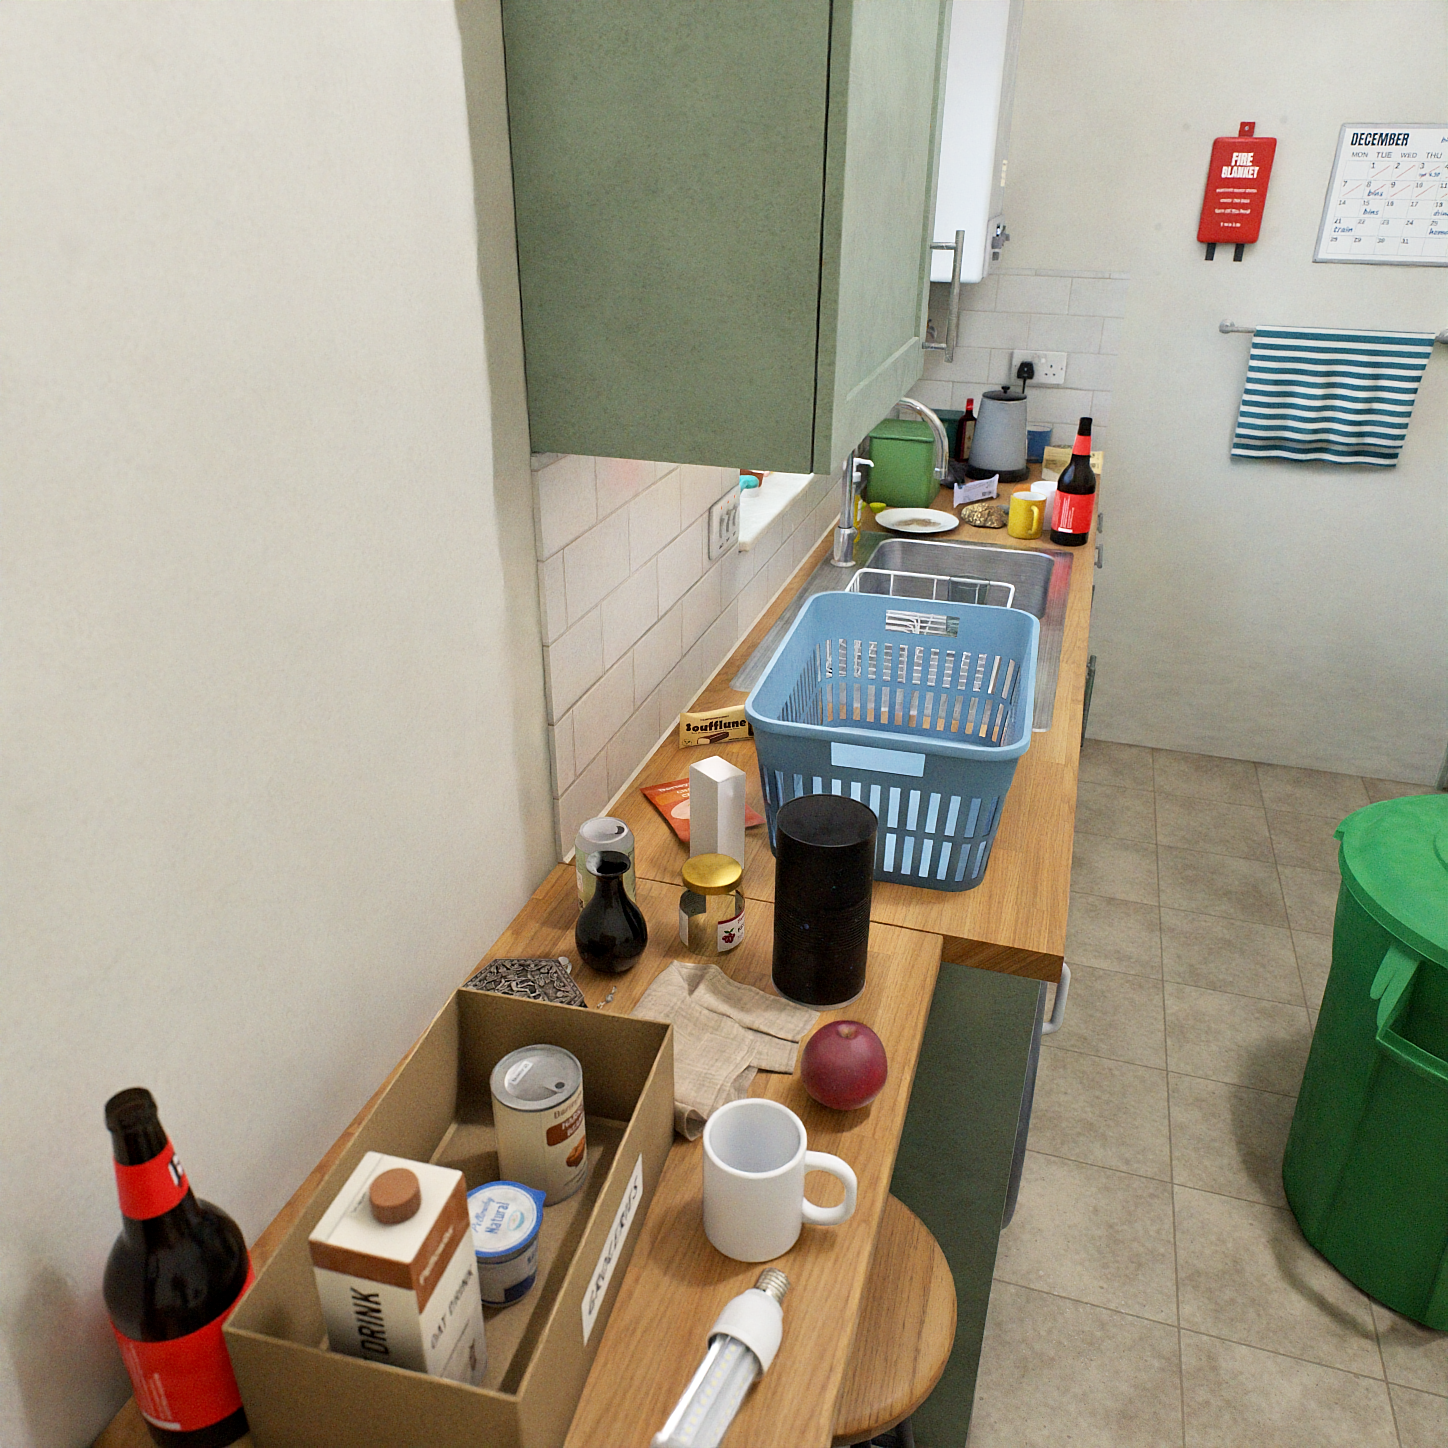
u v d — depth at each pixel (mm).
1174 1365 1809
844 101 983
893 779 1315
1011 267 3236
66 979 711
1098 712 3707
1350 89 2842
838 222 1025
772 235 1045
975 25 2584
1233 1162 2176
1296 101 2884
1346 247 2974
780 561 2299
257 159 770
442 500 1055
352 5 840
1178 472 3332
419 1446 726
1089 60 2977
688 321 1101
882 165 1197
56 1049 711
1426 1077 1609
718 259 1068
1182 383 3230
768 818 1427
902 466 2822
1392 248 2946
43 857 681
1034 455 3286
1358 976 1787
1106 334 3227
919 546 2625
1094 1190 2114
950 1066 1383
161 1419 755
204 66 715
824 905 1130
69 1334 755
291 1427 751
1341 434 3089
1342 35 2803
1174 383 3236
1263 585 3393
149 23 671
